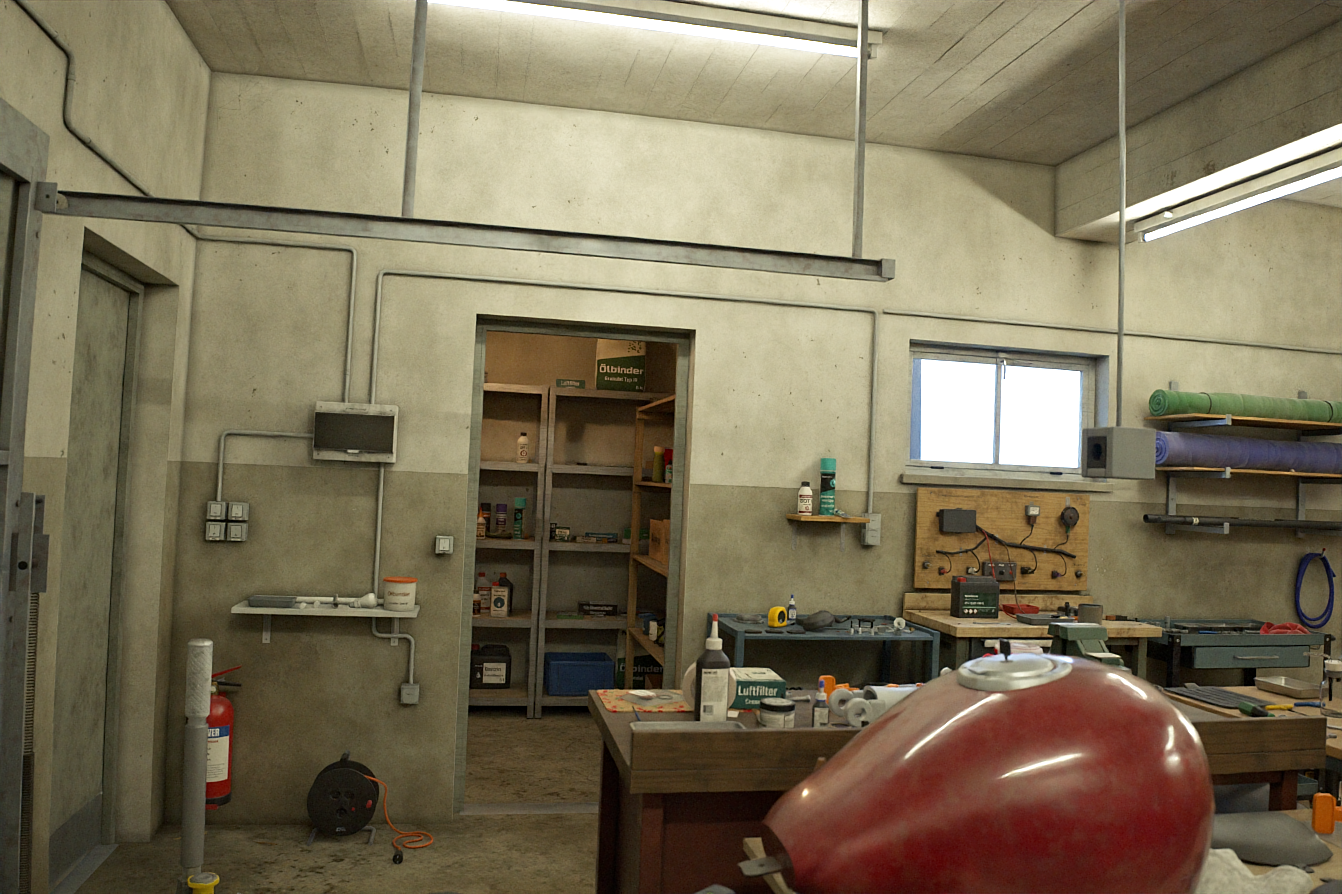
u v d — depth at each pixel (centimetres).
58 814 296.4
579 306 394.4
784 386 410.0
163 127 319.5
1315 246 465.9
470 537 395.6
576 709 575.6
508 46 340.1
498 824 380.2
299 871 324.4
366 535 375.6
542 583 551.5
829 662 410.2
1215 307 453.0
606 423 600.7
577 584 594.1
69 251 251.7
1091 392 450.0
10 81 212.6
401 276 381.1
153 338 346.1
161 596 346.1
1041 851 123.9
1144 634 384.3
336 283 376.3
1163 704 135.7
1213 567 448.4
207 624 363.2
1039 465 443.5
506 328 401.1
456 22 322.4
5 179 214.4
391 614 357.1
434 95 385.8
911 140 415.3
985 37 315.5
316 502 372.4
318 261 375.2
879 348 418.9
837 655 411.0
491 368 588.2
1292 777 201.8
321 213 243.0
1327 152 308.3
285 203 373.4
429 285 383.1
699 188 405.7
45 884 251.4
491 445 586.8
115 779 337.6
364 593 374.8
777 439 408.7
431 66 359.4
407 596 361.0
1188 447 419.2
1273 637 400.2
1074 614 408.7
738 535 404.3
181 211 236.4
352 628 373.5
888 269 268.5
